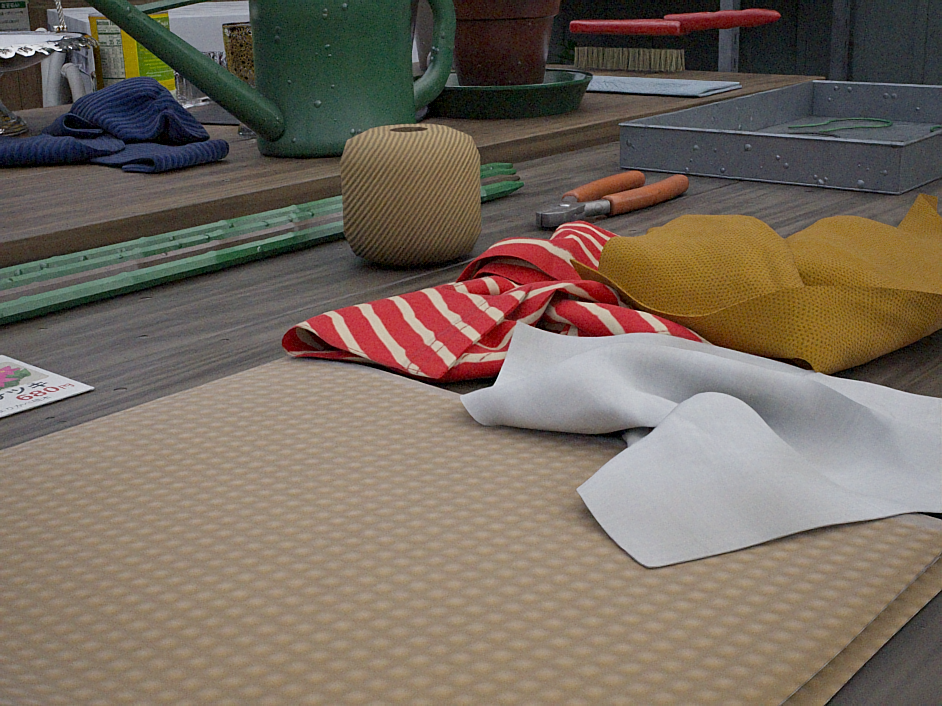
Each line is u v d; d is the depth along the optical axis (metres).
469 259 0.754
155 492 0.419
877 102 1.246
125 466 0.440
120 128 1.067
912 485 0.424
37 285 0.679
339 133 1.001
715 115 1.141
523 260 0.628
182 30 2.115
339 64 0.987
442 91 1.199
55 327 0.640
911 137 1.135
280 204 0.898
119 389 0.545
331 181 0.930
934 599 0.354
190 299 0.684
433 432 0.464
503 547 0.374
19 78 7.588
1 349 0.606
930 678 0.316
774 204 0.881
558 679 0.306
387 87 1.018
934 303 0.544
